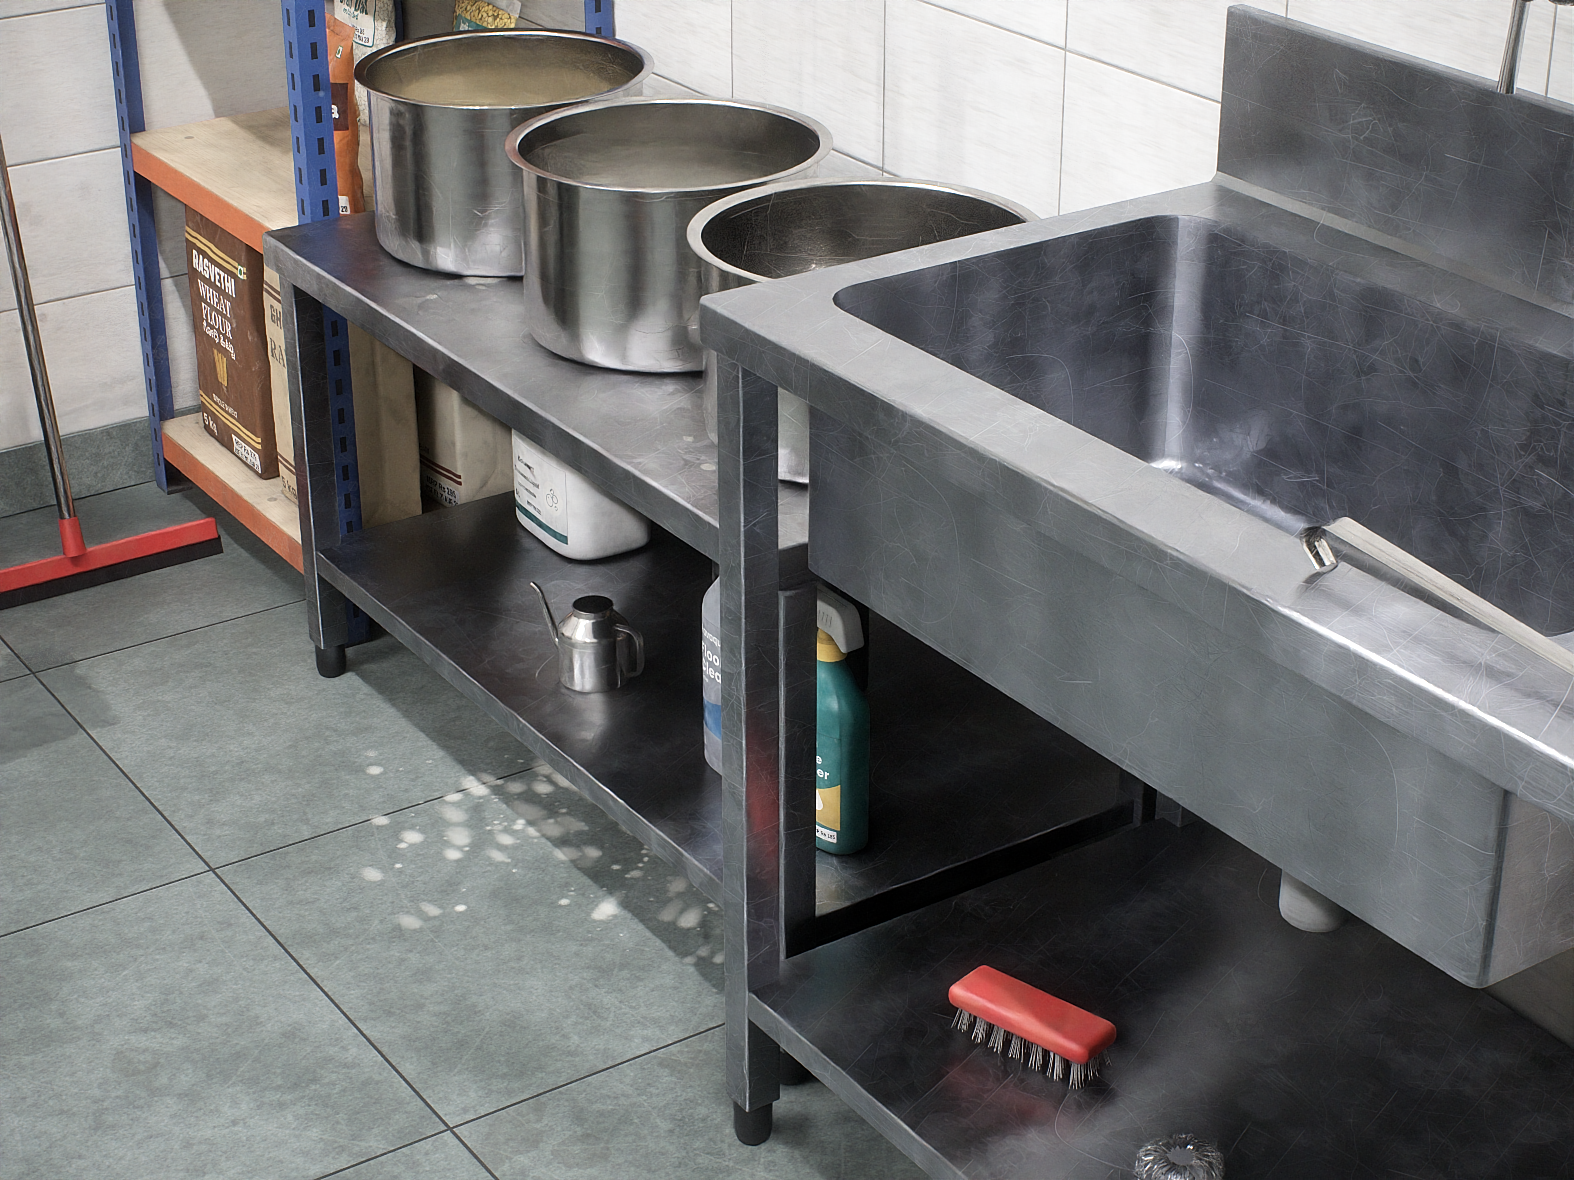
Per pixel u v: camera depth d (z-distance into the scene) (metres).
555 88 3.246
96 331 3.848
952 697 3.005
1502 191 2.219
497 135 2.959
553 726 2.947
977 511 2.100
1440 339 2.206
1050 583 2.044
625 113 2.958
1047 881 2.666
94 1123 2.615
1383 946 2.561
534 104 2.943
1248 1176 2.256
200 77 3.796
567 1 3.482
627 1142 2.590
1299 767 1.856
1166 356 2.469
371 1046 2.729
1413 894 1.791
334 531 3.350
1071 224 2.388
